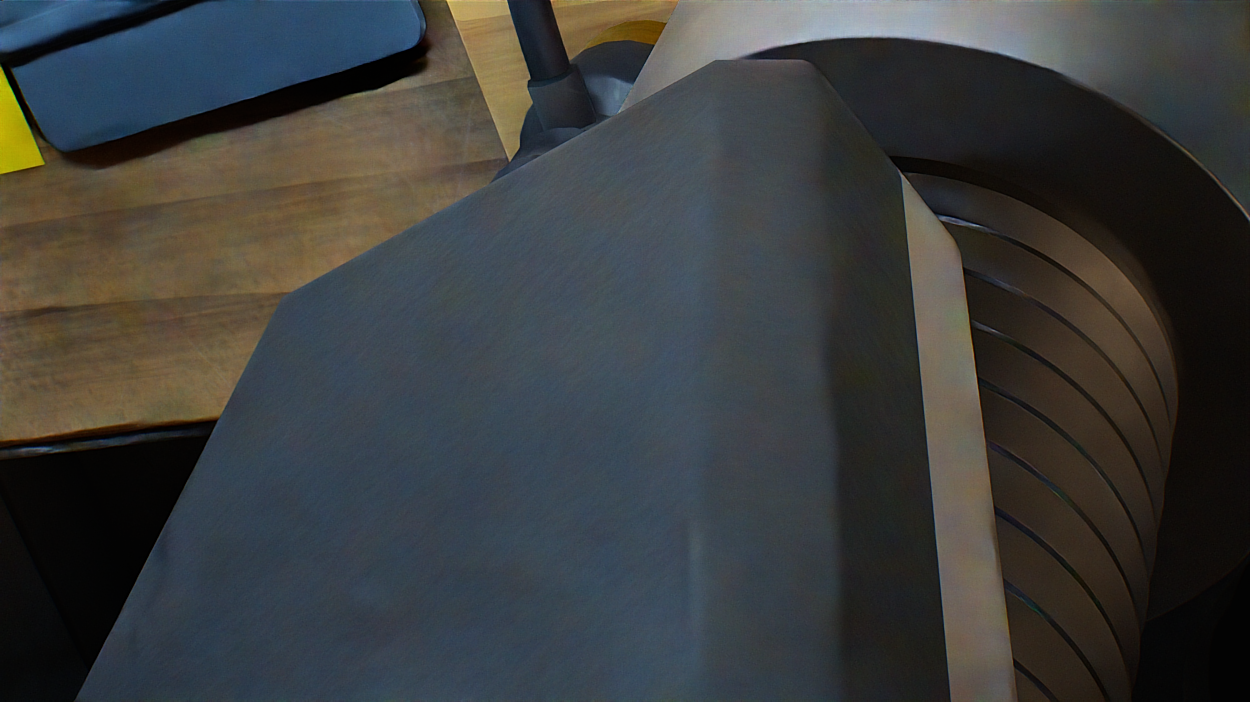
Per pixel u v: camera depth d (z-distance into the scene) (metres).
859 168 0.057
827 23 0.078
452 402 0.053
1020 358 0.071
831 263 0.051
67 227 0.485
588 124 0.363
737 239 0.051
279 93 0.448
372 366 0.058
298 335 0.063
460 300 0.058
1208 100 0.078
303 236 0.460
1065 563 0.066
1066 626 0.066
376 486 0.053
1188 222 0.076
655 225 0.054
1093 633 0.066
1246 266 0.077
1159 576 0.085
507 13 0.401
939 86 0.077
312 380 0.060
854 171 0.057
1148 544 0.074
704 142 0.055
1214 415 0.080
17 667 1.725
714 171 0.054
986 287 0.073
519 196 0.060
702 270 0.050
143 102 0.455
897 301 0.054
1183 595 0.085
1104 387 0.074
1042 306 0.073
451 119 0.434
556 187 0.059
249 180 0.460
